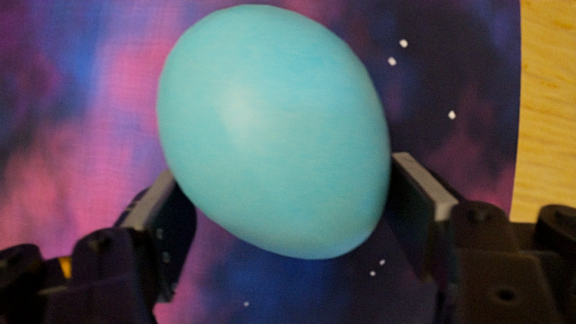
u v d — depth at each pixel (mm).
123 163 225
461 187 241
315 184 72
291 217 75
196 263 230
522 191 246
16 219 220
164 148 81
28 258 55
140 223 70
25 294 52
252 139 67
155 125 226
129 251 58
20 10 216
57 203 222
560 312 58
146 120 225
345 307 238
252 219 76
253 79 66
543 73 244
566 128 247
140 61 224
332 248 88
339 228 81
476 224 60
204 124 68
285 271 234
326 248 87
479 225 59
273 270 234
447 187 87
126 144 225
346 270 237
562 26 245
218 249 231
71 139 222
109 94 223
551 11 244
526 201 246
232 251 232
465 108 239
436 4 236
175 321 230
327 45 74
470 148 240
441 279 69
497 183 243
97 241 58
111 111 223
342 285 237
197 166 72
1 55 216
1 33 215
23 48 217
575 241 51
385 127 87
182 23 225
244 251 232
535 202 247
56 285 55
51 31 218
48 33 218
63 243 223
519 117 243
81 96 222
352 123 73
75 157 223
